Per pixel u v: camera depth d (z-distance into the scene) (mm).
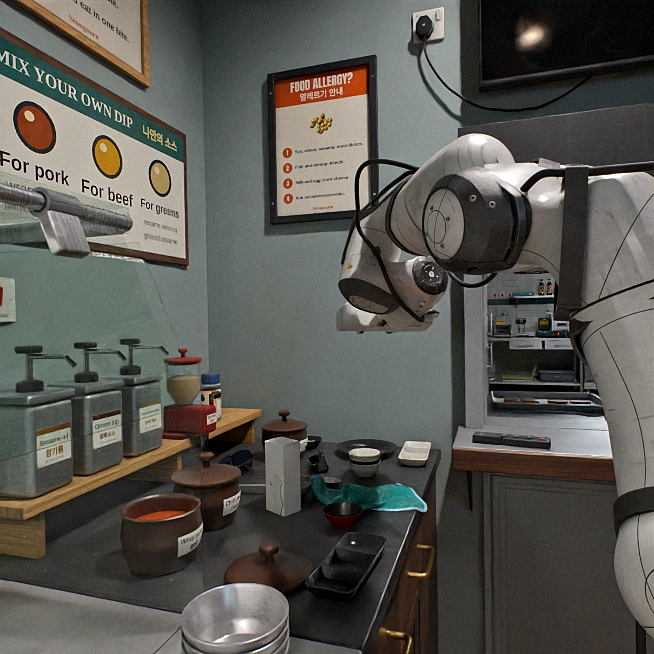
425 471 1226
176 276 1516
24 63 1016
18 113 1002
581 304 412
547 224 443
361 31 1498
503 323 7962
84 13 1175
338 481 1148
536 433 1297
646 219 386
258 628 537
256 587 549
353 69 1501
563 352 8189
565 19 1251
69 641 599
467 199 461
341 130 1516
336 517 891
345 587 696
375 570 754
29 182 1024
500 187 456
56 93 1090
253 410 1551
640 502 330
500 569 1395
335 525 907
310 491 1100
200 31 1658
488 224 453
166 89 1481
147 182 1374
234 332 1650
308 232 1563
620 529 345
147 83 1371
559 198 440
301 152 1557
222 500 899
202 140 1662
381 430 1503
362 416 1520
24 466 801
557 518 1357
